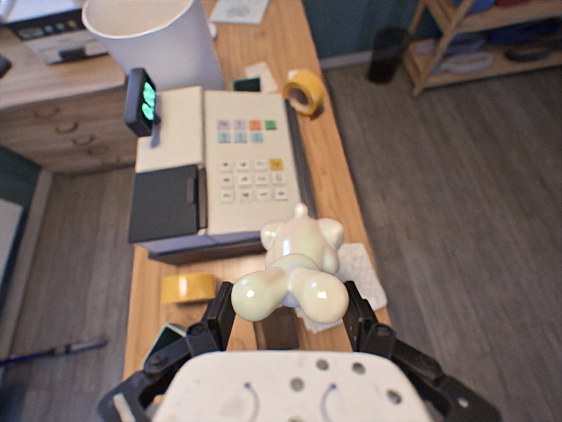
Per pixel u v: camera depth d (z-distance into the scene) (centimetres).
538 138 160.9
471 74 170.5
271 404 8.2
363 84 192.4
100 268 157.9
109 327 143.8
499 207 147.0
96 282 154.7
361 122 179.4
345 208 60.0
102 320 145.7
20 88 123.2
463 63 174.8
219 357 10.4
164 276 58.2
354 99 187.8
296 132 57.7
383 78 192.0
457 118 172.5
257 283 15.4
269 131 53.6
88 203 177.0
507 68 169.4
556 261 133.3
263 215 45.6
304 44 82.7
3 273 147.6
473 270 135.7
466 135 166.9
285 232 26.0
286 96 69.0
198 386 9.1
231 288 16.6
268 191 47.3
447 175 157.7
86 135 146.6
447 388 10.2
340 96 190.2
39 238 170.4
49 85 121.9
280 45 83.7
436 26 180.1
